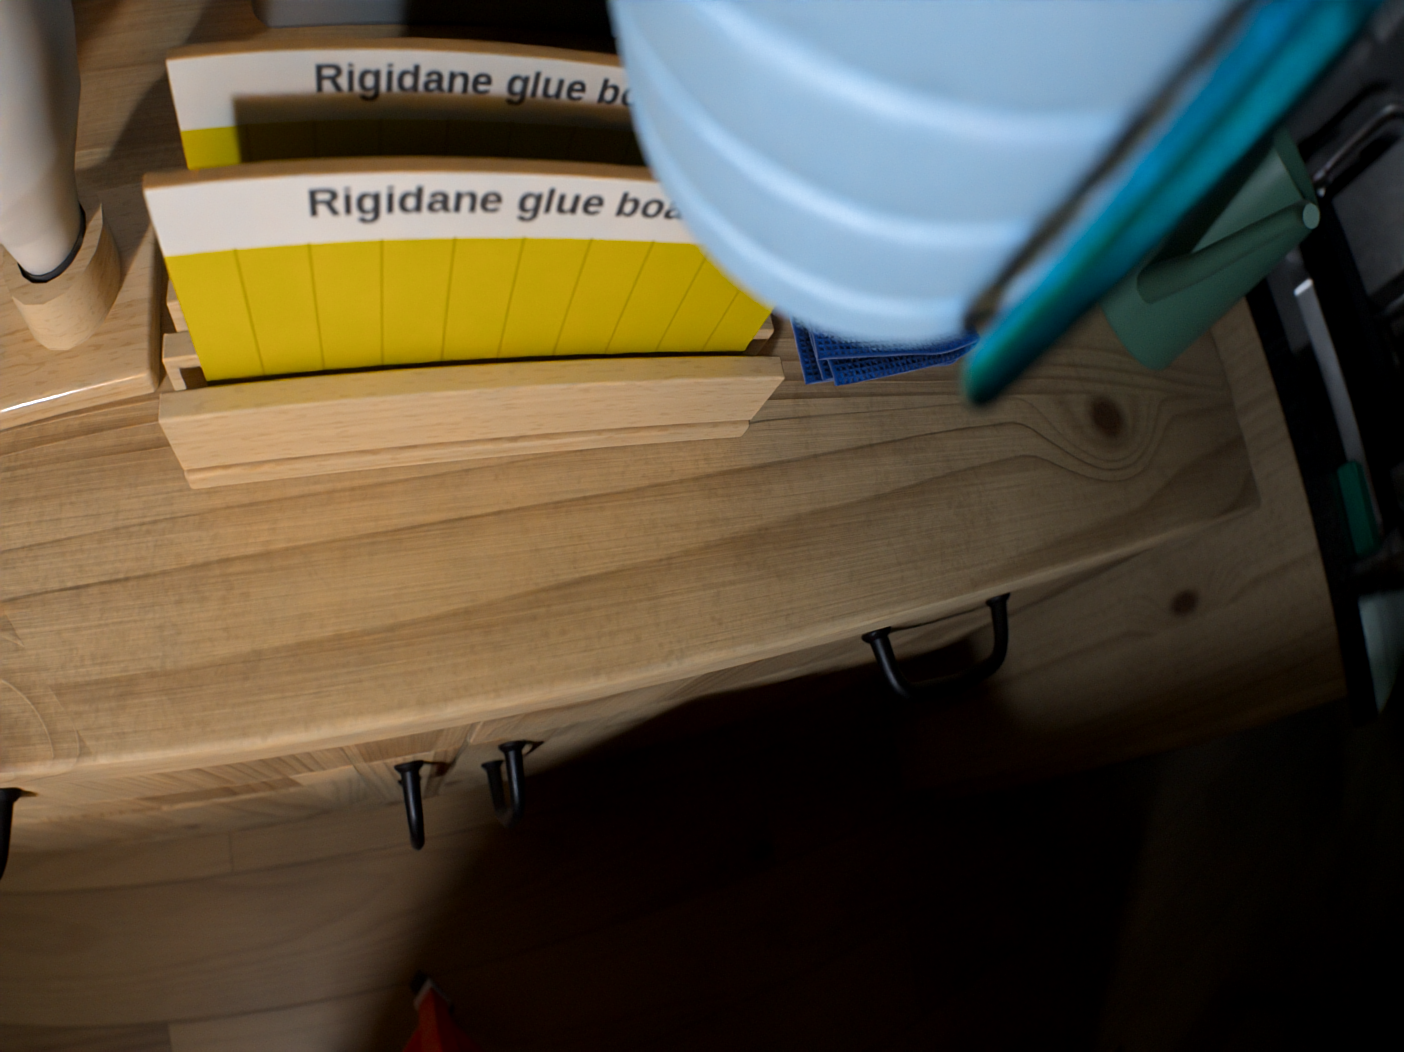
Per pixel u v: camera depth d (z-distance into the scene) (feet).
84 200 0.590
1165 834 5.291
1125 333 1.475
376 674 0.718
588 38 1.082
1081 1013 4.442
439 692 0.740
